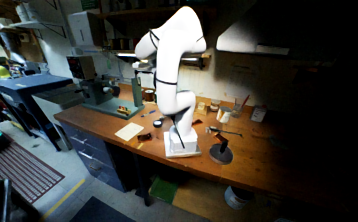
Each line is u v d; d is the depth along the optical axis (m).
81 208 0.922
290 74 0.749
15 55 1.662
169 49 0.277
